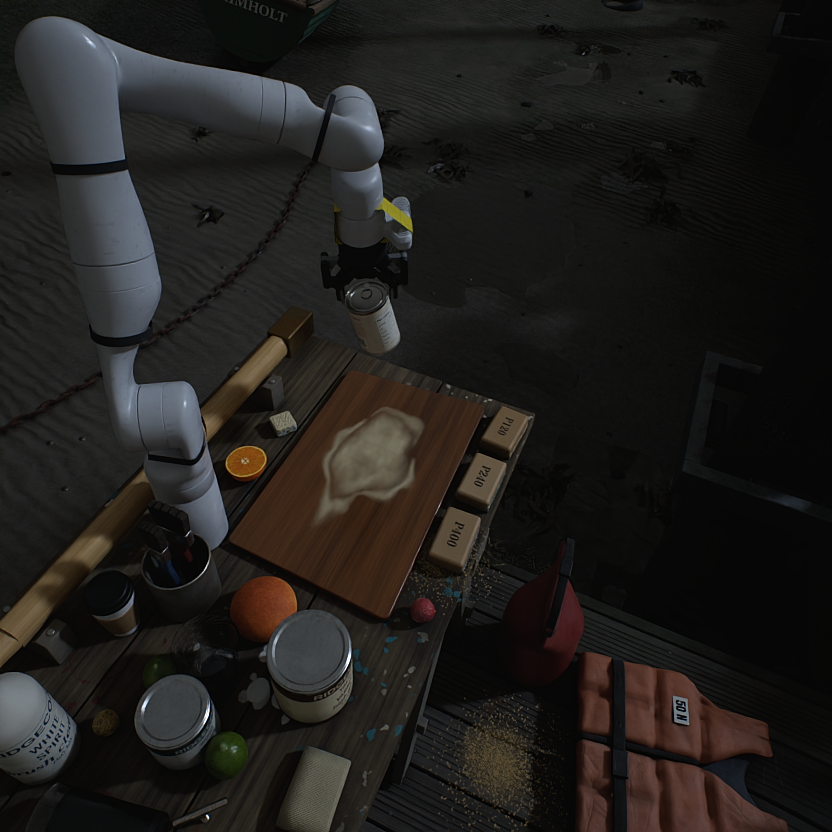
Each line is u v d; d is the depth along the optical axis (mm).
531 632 1558
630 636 1857
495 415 1279
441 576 1066
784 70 5964
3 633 884
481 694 1729
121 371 826
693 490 2372
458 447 1239
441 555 1057
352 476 1179
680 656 1824
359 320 1081
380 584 1037
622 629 1870
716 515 2671
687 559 2913
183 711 819
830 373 2047
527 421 1278
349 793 850
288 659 845
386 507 1137
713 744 1590
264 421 1282
